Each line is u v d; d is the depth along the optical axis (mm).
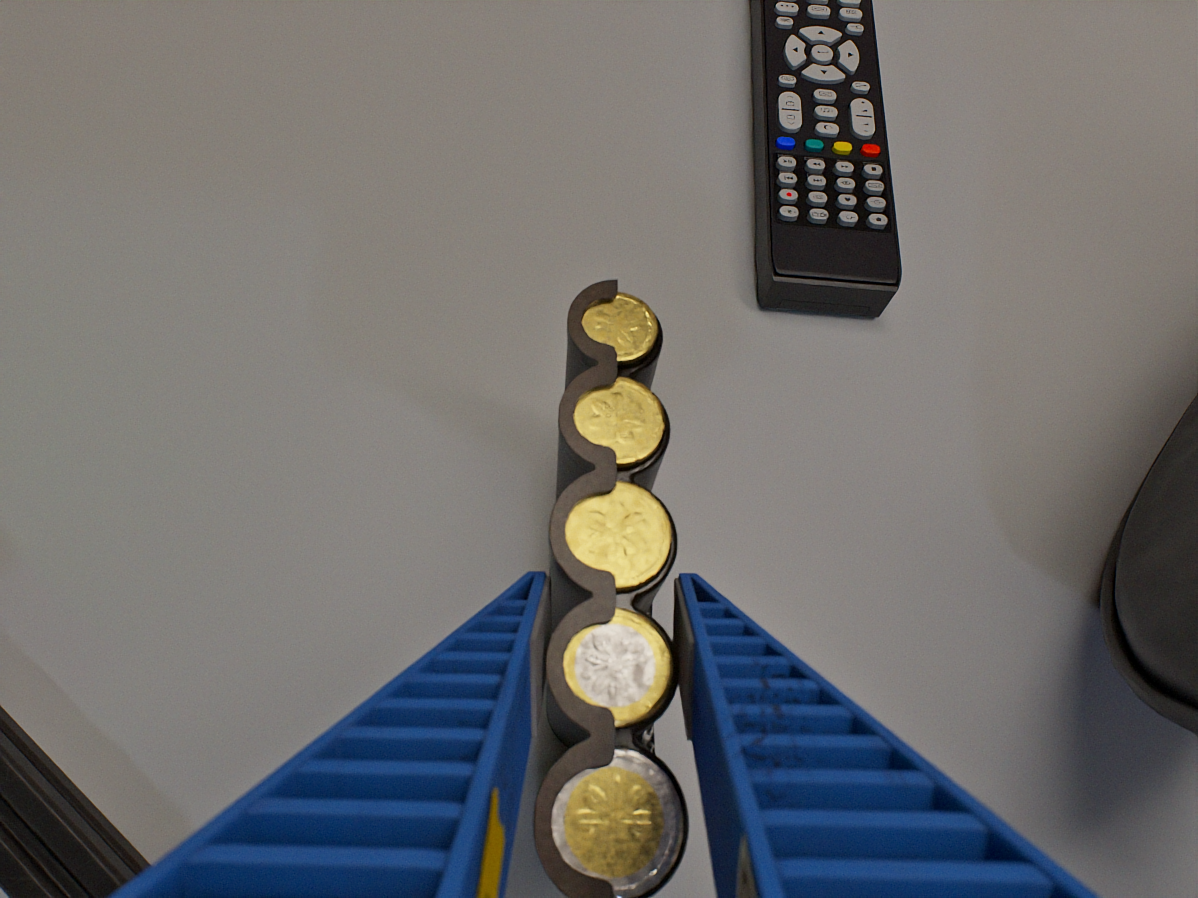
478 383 276
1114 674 246
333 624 241
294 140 315
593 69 338
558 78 335
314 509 255
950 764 233
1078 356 292
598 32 347
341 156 312
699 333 288
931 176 323
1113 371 290
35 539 246
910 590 254
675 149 322
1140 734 240
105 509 251
